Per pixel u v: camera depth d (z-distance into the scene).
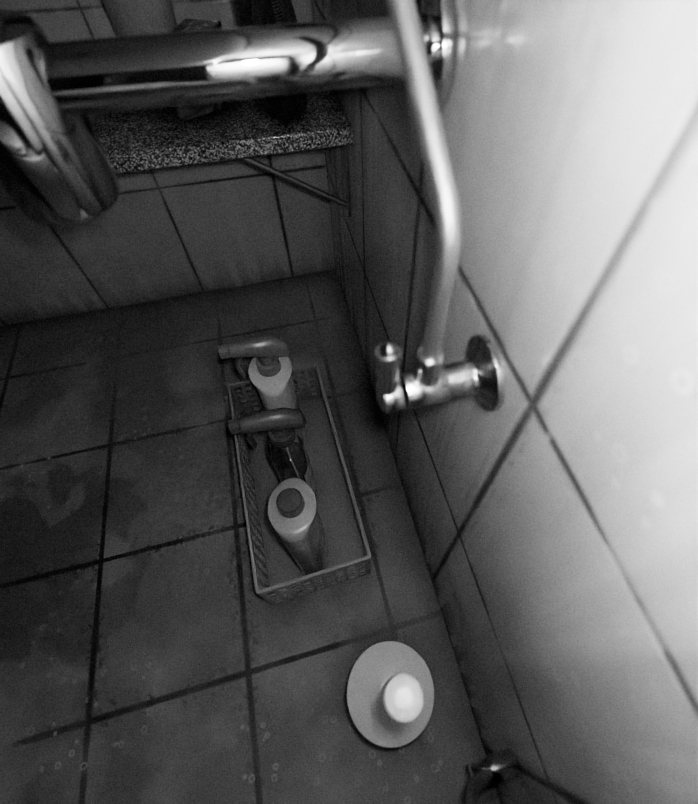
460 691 0.582
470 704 0.570
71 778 0.528
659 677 0.183
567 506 0.227
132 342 0.905
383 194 0.456
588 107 0.155
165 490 0.730
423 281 0.385
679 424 0.145
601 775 0.253
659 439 0.155
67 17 0.573
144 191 0.775
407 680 0.264
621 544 0.189
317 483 0.734
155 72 0.226
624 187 0.147
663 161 0.131
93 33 0.592
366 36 0.241
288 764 0.539
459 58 0.238
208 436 0.787
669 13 0.119
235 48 0.230
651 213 0.139
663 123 0.128
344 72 0.248
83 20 0.580
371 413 0.819
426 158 0.180
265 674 0.590
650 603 0.179
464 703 0.575
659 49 0.124
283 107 0.513
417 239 0.377
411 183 0.361
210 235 0.876
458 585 0.497
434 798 0.523
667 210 0.133
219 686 0.581
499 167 0.222
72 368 0.866
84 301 0.921
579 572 0.229
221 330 0.927
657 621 0.177
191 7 0.597
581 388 0.194
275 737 0.553
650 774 0.204
